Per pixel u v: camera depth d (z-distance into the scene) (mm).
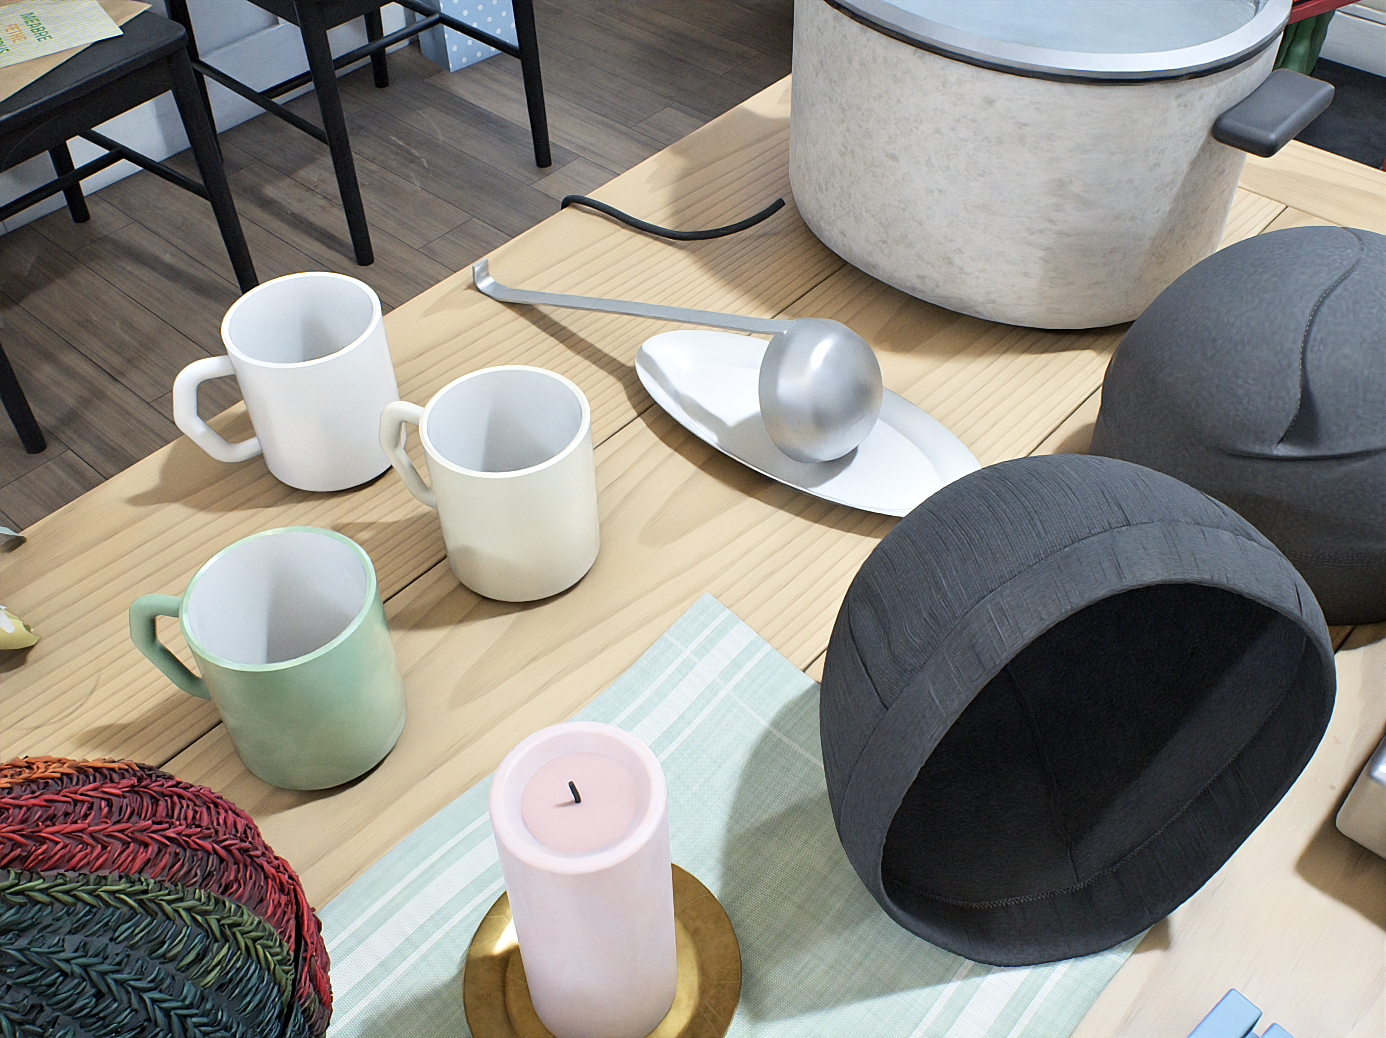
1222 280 653
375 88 2611
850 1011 550
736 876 593
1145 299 824
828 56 808
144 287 2174
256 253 2235
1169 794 576
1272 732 537
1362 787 565
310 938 528
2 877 413
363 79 2636
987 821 607
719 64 2656
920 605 501
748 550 729
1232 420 633
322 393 709
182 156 2449
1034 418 799
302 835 612
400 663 679
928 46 743
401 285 2167
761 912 581
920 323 863
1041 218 778
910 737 479
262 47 2486
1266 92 760
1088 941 564
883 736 491
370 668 594
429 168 2408
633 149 2442
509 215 2301
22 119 1671
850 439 739
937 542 518
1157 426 664
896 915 524
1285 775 521
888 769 486
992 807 612
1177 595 589
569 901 453
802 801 619
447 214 2306
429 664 678
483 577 689
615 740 476
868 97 794
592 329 864
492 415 708
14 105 1669
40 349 2067
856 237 862
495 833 453
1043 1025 544
